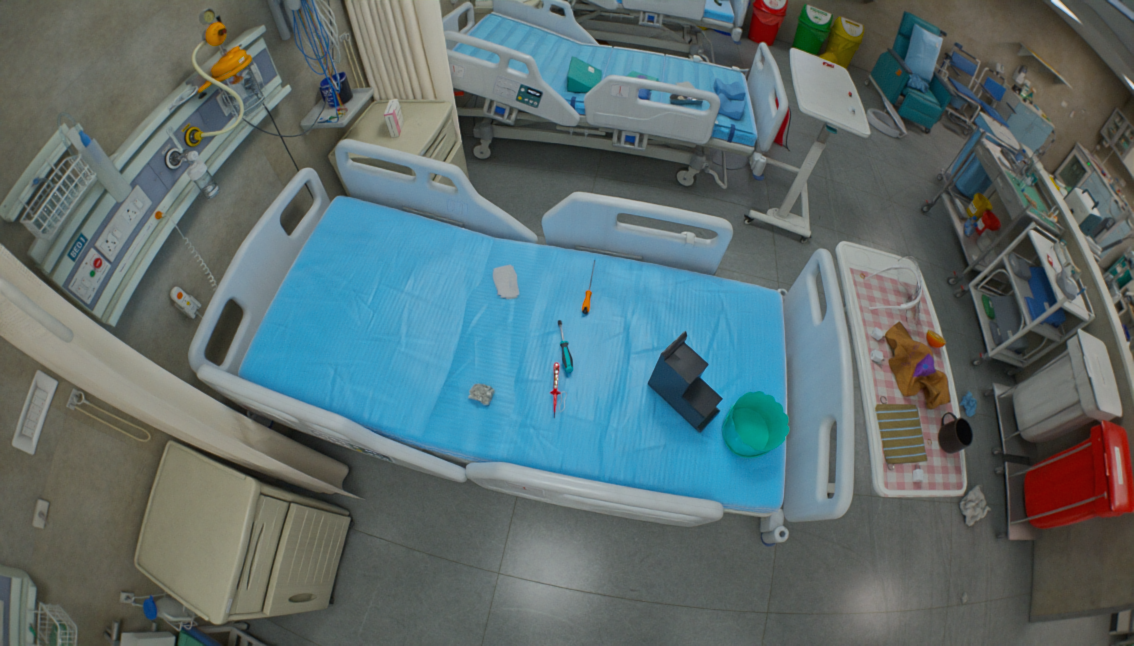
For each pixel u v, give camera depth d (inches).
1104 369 42.89
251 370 47.75
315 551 54.69
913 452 38.11
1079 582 39.38
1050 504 48.91
